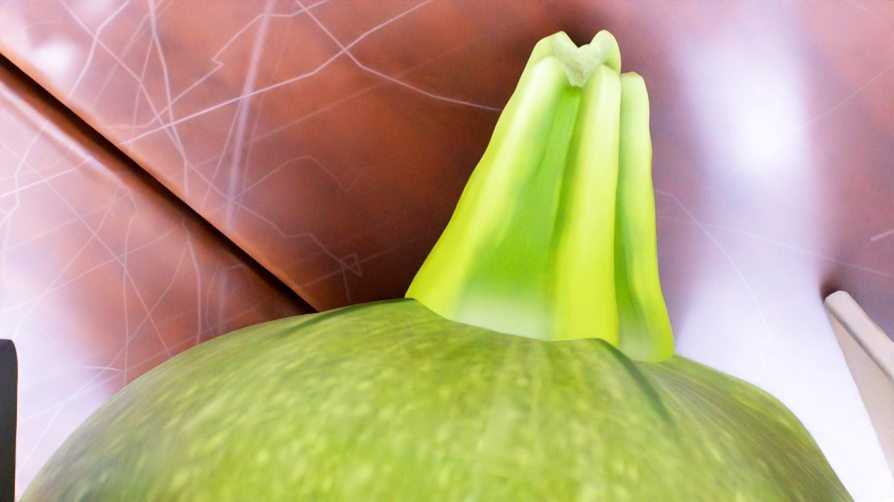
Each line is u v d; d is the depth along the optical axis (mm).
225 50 164
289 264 180
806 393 199
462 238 153
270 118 169
